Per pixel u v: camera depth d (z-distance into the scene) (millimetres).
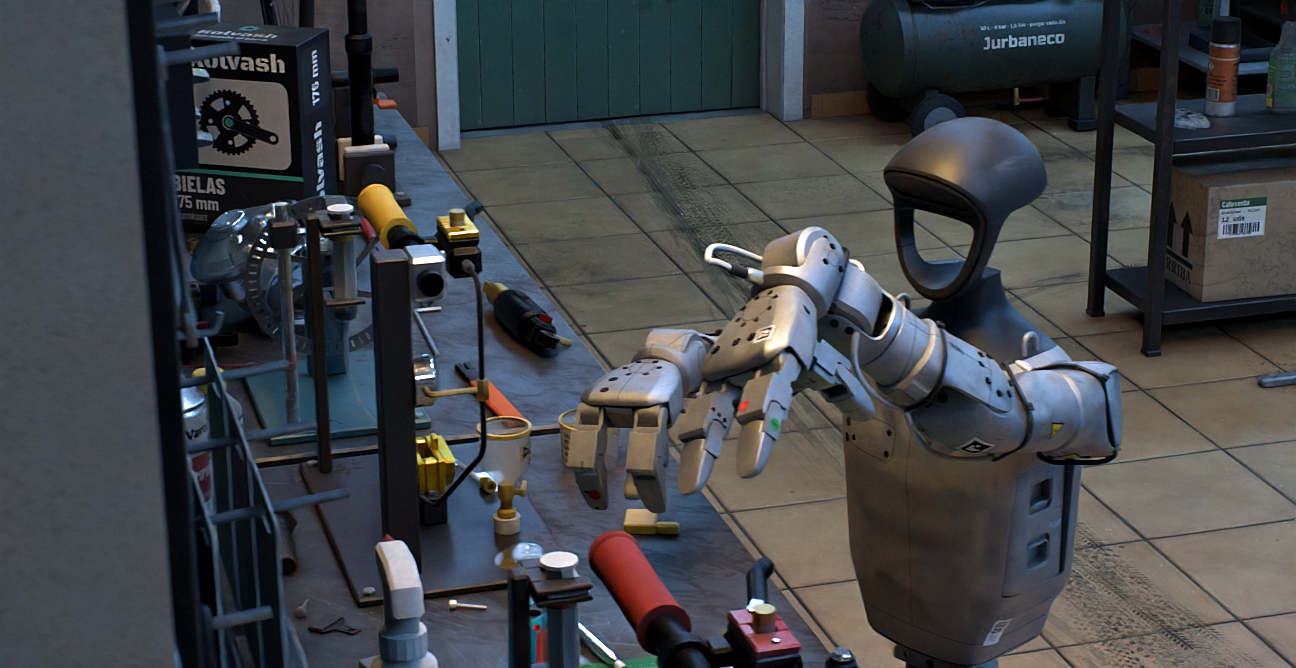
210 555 1133
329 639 2165
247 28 3233
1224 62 5381
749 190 6604
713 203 6494
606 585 1600
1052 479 2187
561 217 6386
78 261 765
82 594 800
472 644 2155
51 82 745
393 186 3393
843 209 6437
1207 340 5495
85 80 748
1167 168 5261
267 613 1032
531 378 2762
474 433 2610
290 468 2525
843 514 4621
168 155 946
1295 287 5472
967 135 2118
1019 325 2188
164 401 918
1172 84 5201
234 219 2875
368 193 2377
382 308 2175
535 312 2847
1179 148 5256
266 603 1187
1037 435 1996
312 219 2404
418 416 2622
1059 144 7012
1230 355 5405
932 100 6885
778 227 6295
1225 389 5213
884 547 2248
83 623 803
